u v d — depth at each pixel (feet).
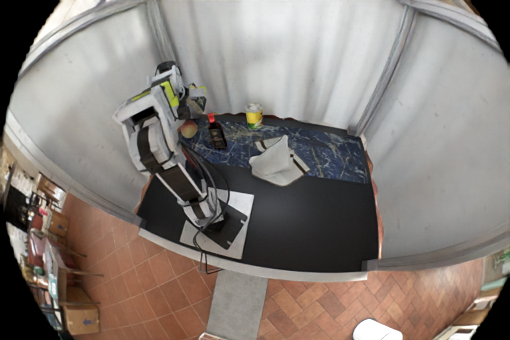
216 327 2.671
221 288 3.366
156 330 2.233
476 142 0.333
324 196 1.695
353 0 0.753
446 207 0.613
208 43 1.463
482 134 0.267
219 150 2.069
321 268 1.273
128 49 0.935
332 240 1.422
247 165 1.930
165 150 0.616
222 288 3.368
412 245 0.865
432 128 0.813
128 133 0.564
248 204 1.622
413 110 1.066
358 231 1.449
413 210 1.010
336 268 1.259
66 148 0.557
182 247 1.389
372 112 1.777
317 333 2.526
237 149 2.072
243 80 1.953
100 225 3.945
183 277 3.445
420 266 0.593
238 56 1.647
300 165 1.910
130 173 1.486
